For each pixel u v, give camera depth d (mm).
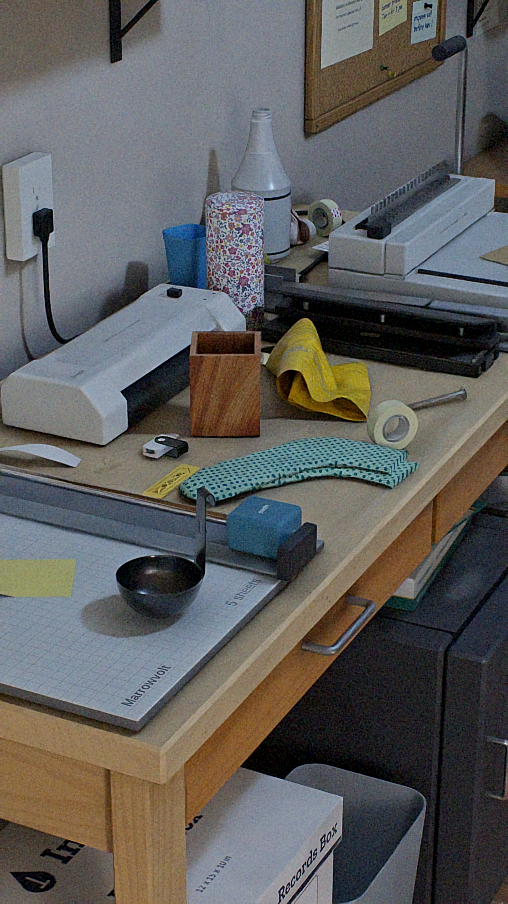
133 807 1603
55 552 1800
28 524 1856
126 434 2102
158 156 2549
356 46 3076
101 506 1904
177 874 1680
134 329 2221
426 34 3360
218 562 1781
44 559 1786
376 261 2460
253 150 2617
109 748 1534
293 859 1995
